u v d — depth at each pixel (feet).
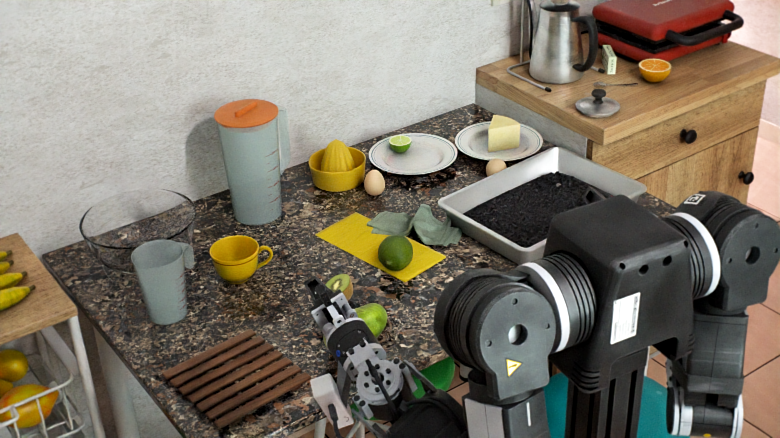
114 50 6.354
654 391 6.721
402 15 7.531
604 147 7.413
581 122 7.343
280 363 5.501
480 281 3.531
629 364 3.851
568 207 6.749
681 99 7.544
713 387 4.004
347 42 7.345
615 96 7.610
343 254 6.440
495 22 8.088
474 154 7.362
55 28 6.084
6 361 6.393
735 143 8.366
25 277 5.995
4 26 5.908
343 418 4.171
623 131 7.304
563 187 6.962
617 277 3.462
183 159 6.956
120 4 6.255
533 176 7.097
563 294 3.502
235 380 5.413
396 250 6.135
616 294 3.493
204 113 6.905
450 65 7.999
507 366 3.437
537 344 3.475
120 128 6.592
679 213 3.858
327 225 6.736
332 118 7.545
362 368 4.067
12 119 6.159
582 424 4.047
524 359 3.462
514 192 6.921
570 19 7.634
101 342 6.779
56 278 6.419
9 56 5.995
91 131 6.485
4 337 5.548
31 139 6.278
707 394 4.141
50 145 6.365
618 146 7.502
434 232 6.591
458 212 6.497
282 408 5.260
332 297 4.253
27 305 5.759
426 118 8.080
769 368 9.205
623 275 3.463
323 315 4.272
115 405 7.056
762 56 8.129
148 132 6.720
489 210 6.732
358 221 6.744
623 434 4.042
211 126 6.977
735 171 8.535
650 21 7.860
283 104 7.244
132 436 7.219
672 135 7.827
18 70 6.059
